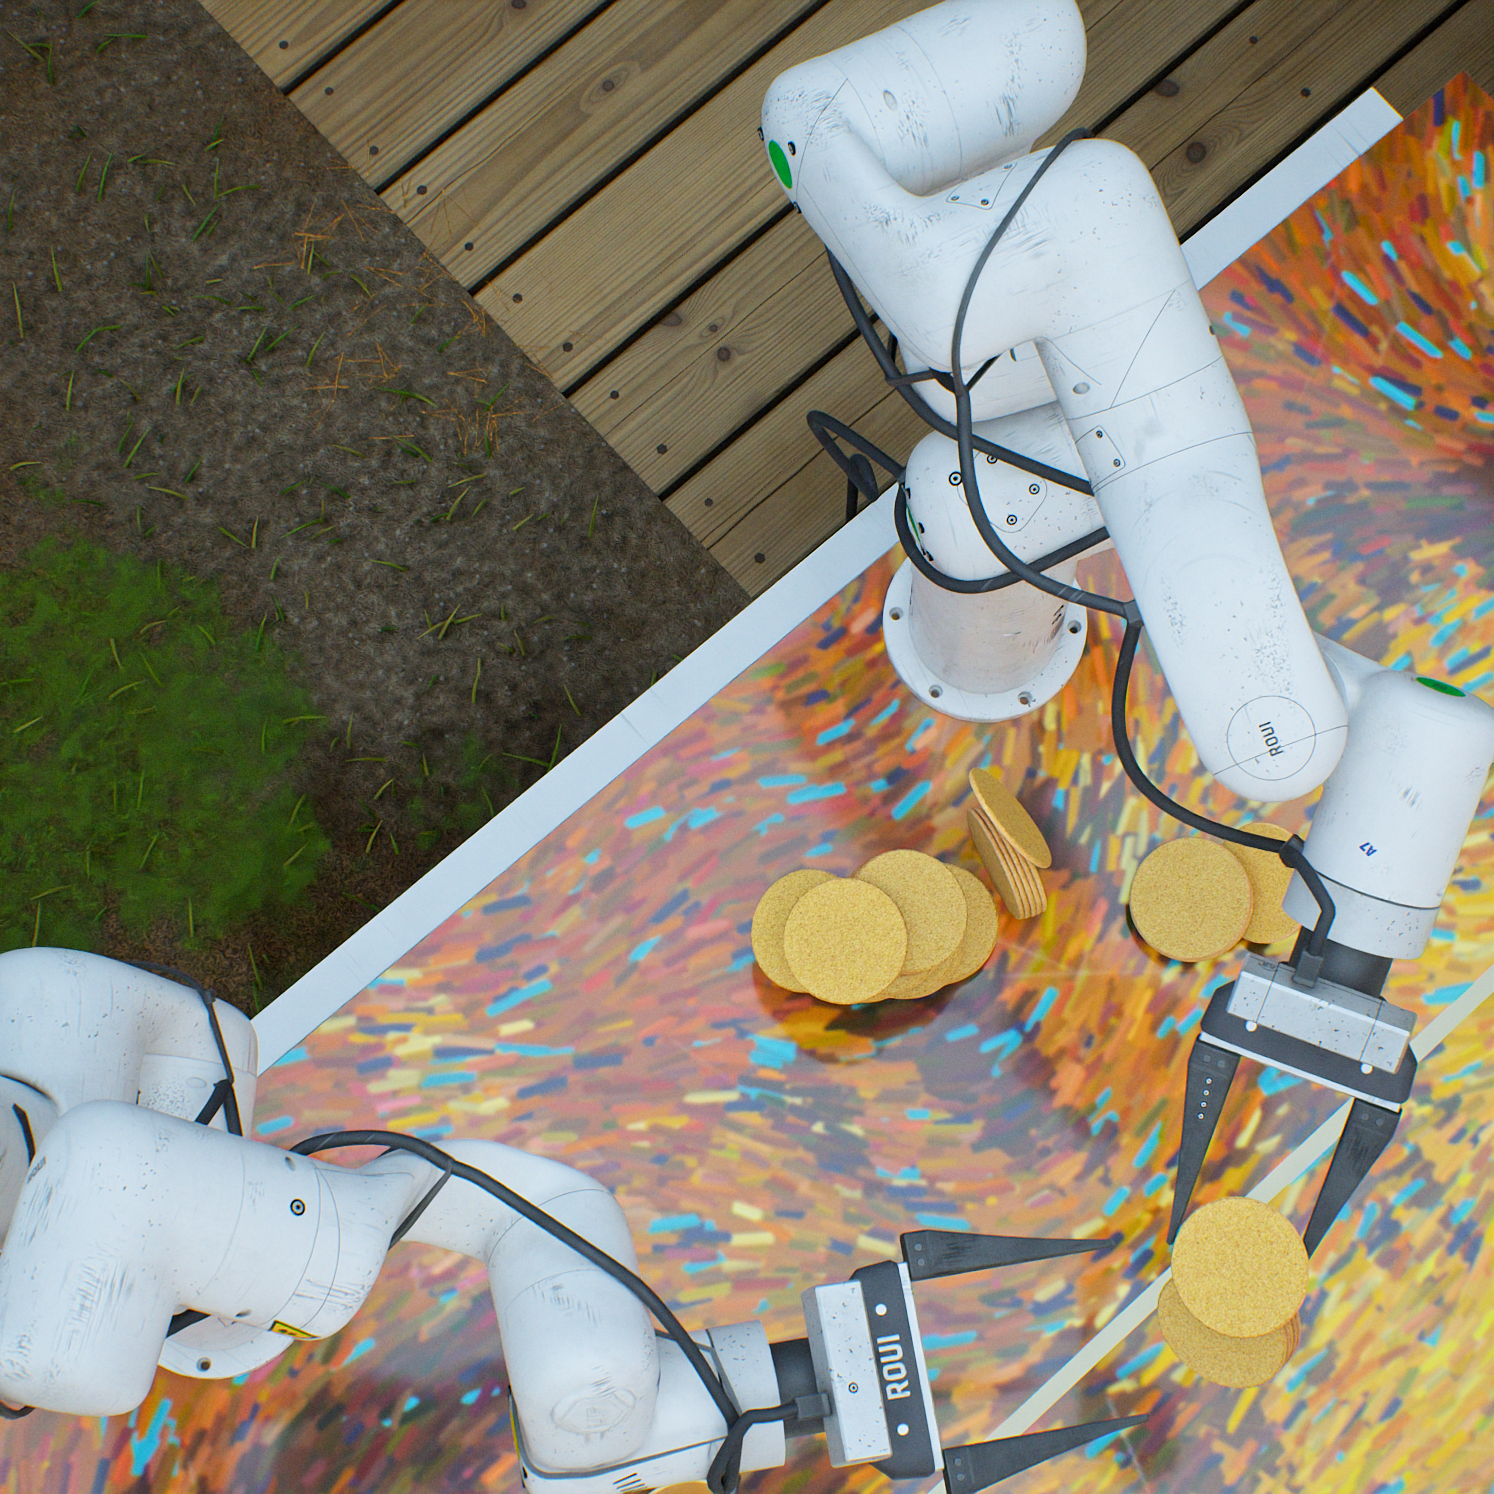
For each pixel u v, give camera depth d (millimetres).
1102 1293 2600
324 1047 2636
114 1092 2234
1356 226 2764
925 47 2175
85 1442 2578
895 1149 2621
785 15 3688
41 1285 1994
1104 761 2679
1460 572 2708
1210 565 2103
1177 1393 2585
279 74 3675
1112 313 2119
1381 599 2704
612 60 3678
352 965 2651
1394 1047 2157
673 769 2678
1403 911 2174
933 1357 2590
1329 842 2179
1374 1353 2591
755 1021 2640
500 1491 2571
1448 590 2705
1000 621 2522
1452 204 2767
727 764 2678
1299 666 2105
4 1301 2003
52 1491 2571
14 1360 1990
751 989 2644
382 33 3685
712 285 3630
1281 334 2746
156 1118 2030
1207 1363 2281
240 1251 2029
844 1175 2617
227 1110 2318
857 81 2165
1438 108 2783
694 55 3679
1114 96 3671
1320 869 2183
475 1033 2638
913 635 2670
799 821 2670
